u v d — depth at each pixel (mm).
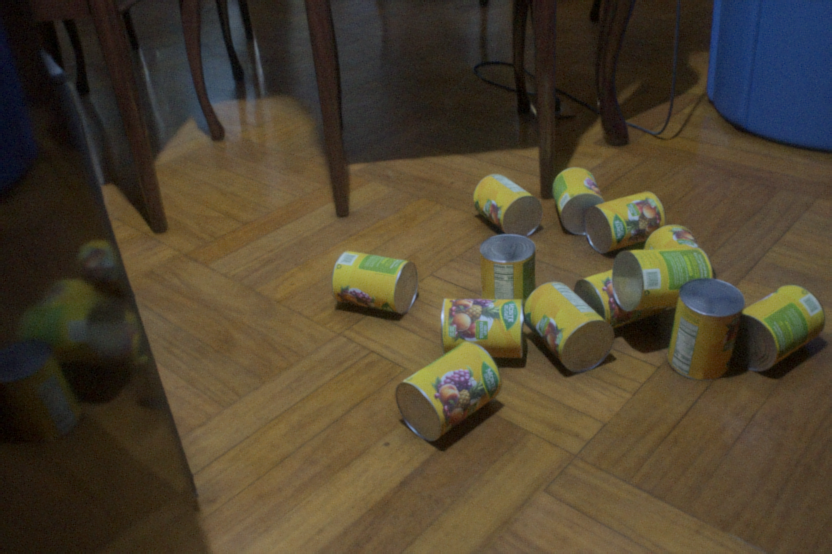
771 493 796
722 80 1636
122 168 1654
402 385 882
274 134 1767
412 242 1297
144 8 3042
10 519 114
